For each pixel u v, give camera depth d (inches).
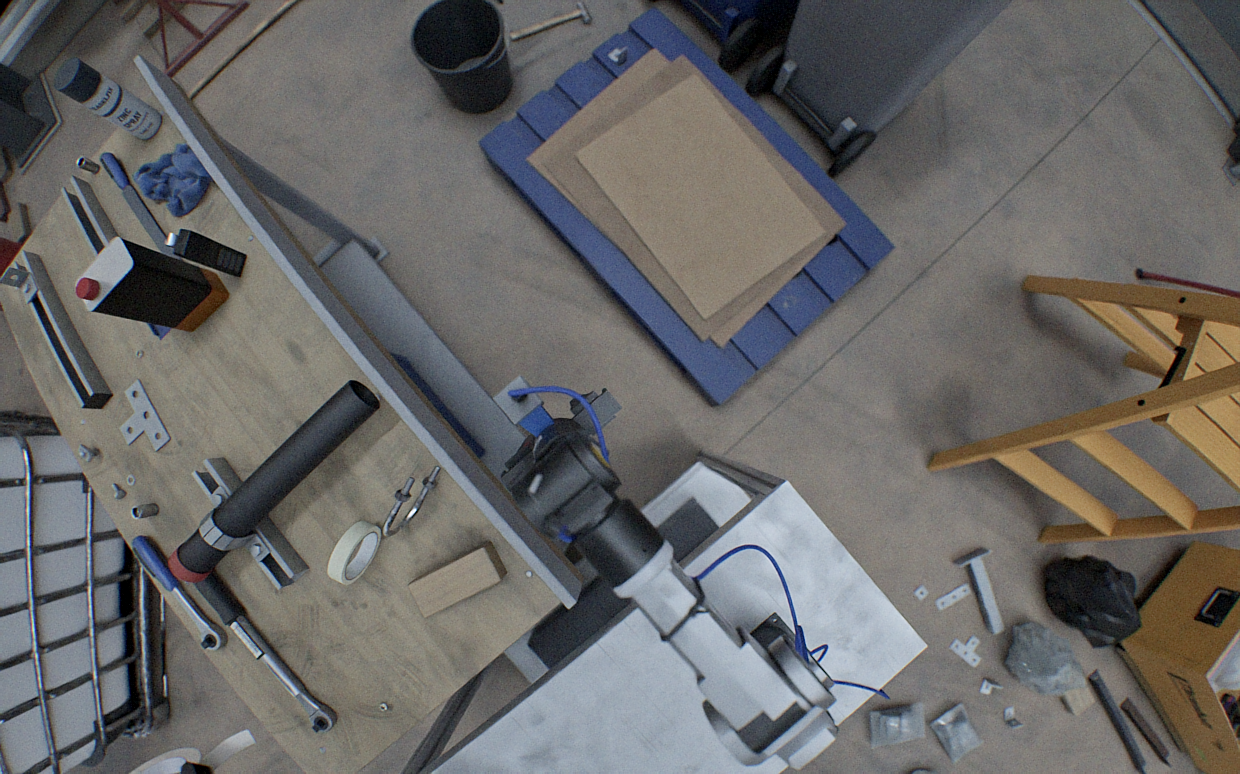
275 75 67.19
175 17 60.34
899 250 65.62
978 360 65.01
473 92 61.09
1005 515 64.21
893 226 65.75
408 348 58.35
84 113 67.44
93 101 25.74
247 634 28.83
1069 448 64.49
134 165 31.24
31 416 60.79
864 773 63.03
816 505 64.44
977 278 65.43
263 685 29.84
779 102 66.48
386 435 30.39
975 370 64.96
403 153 66.52
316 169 66.53
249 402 30.52
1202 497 64.05
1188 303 37.34
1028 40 66.81
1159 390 36.74
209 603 30.05
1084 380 64.82
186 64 67.48
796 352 65.18
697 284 58.90
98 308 23.45
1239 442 36.02
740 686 14.01
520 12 67.24
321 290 29.16
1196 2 57.42
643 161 59.50
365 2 67.53
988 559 64.01
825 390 64.98
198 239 26.60
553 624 54.35
